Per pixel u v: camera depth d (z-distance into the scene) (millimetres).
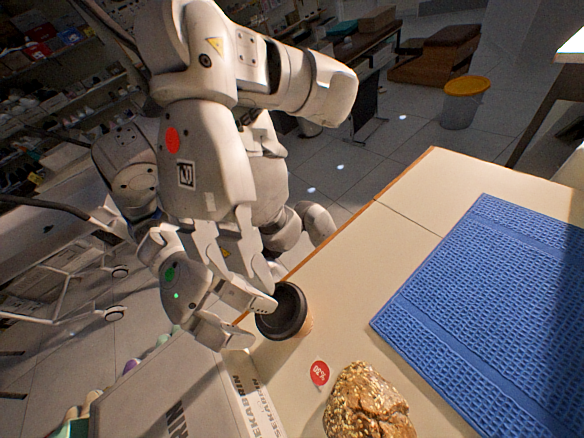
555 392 254
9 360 1576
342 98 261
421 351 314
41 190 1464
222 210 142
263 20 4189
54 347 1527
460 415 265
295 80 200
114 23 223
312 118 278
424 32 3033
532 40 1796
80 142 1225
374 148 1820
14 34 2703
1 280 939
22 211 1274
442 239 404
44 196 1279
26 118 2802
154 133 293
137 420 271
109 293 1696
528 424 246
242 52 163
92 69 3384
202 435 242
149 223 368
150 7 125
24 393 1368
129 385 302
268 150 227
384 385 294
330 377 329
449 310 334
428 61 2002
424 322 334
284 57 187
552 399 252
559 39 1768
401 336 332
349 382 296
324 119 273
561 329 285
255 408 282
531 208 394
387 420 262
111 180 294
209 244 198
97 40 3264
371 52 2501
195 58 129
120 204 349
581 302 295
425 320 335
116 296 1653
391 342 331
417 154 1631
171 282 268
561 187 401
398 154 1692
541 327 292
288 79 194
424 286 365
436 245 404
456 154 523
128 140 293
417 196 482
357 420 262
